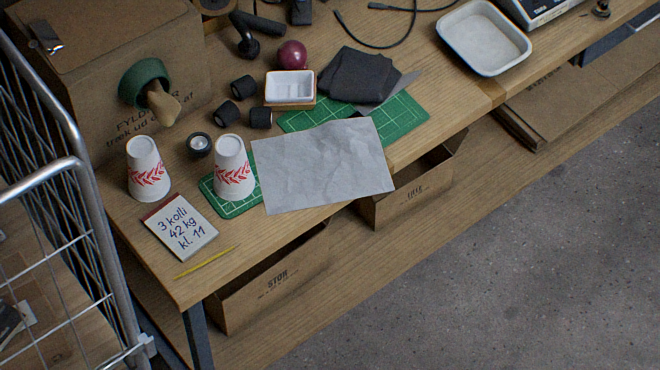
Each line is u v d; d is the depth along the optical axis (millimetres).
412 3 3077
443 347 3545
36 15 2652
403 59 2975
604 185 3860
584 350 3538
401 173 3636
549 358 3524
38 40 2612
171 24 2639
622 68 3770
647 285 3658
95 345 2532
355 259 3478
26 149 3128
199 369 2954
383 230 3532
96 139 2720
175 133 2851
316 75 2947
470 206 3577
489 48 2989
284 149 2822
